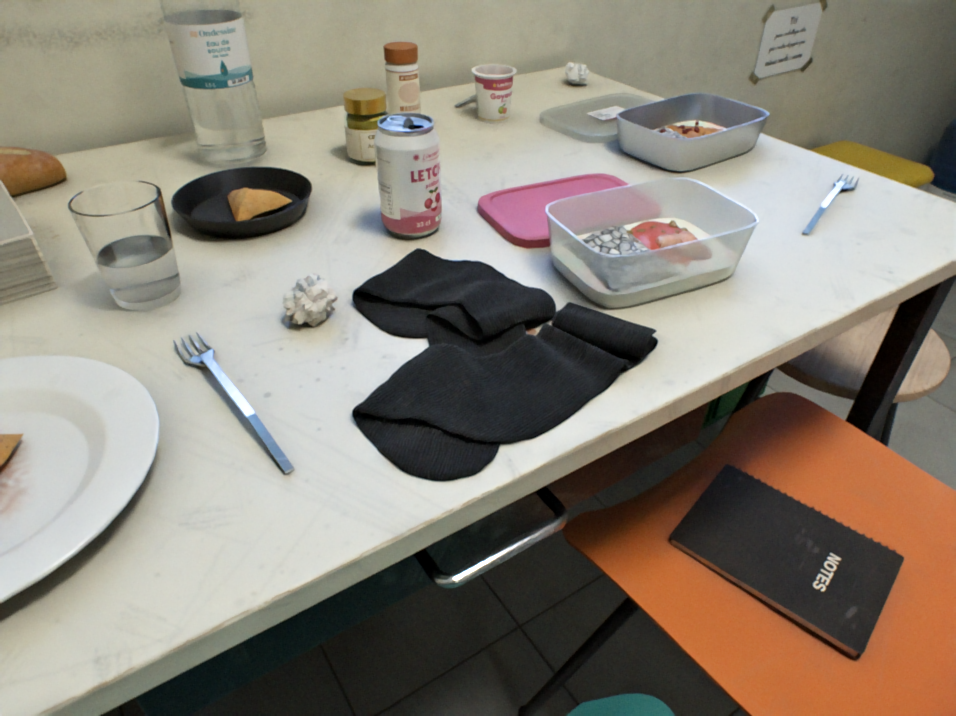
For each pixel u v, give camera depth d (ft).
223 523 1.354
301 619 1.475
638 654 3.688
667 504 2.634
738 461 2.822
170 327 1.894
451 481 1.449
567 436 1.562
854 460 2.791
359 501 1.403
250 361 1.774
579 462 1.572
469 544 1.698
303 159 2.896
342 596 1.515
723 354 1.819
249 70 2.685
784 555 2.403
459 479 1.454
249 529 1.343
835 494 2.684
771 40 5.195
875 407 2.977
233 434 1.556
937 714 1.990
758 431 2.957
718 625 2.211
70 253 2.223
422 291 1.985
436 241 2.316
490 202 2.478
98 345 1.823
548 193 2.562
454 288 1.995
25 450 1.482
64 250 2.239
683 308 1.998
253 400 1.651
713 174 2.810
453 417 1.570
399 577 1.601
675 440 2.038
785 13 5.122
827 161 2.939
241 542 1.318
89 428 1.522
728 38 4.939
